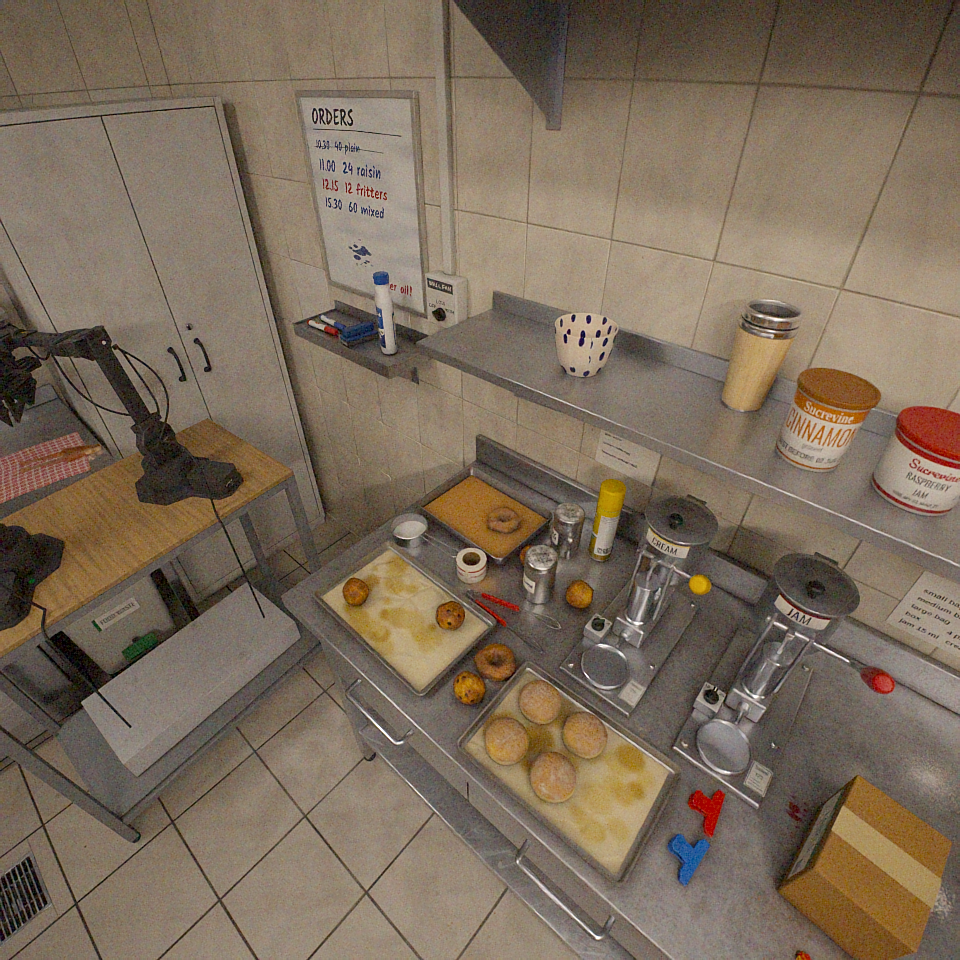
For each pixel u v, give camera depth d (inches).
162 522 51.31
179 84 66.43
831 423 26.66
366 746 64.37
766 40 26.52
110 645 73.25
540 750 34.82
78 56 59.64
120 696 63.99
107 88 63.20
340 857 58.77
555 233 40.81
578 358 35.93
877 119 25.17
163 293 63.16
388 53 42.75
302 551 96.98
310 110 51.72
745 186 30.63
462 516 52.61
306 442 94.89
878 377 30.74
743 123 29.11
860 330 30.22
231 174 63.34
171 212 60.02
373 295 59.49
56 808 62.07
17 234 50.09
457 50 38.55
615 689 37.91
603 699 37.48
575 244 40.13
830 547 37.98
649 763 34.04
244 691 68.91
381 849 59.45
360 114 47.58
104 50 61.24
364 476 85.36
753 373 31.71
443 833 60.79
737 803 32.11
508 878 49.71
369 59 44.34
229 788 64.54
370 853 59.12
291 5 47.08
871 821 26.68
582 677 38.70
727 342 35.96
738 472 28.77
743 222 31.66
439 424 64.03
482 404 56.80
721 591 45.49
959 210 24.72
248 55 54.51
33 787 63.91
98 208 54.41
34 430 66.43
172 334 66.02
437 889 56.37
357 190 52.89
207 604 87.31
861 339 30.41
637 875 29.21
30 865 58.34
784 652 32.75
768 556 41.96
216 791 64.23
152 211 58.47
